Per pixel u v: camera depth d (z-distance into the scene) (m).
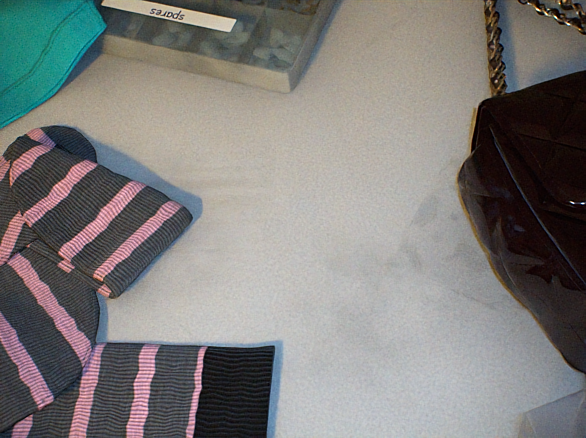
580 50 0.525
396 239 0.462
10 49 0.557
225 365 0.424
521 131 0.398
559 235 0.369
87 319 0.444
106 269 0.445
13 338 0.430
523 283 0.393
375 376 0.419
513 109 0.404
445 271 0.448
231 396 0.415
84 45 0.533
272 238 0.469
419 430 0.403
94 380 0.425
